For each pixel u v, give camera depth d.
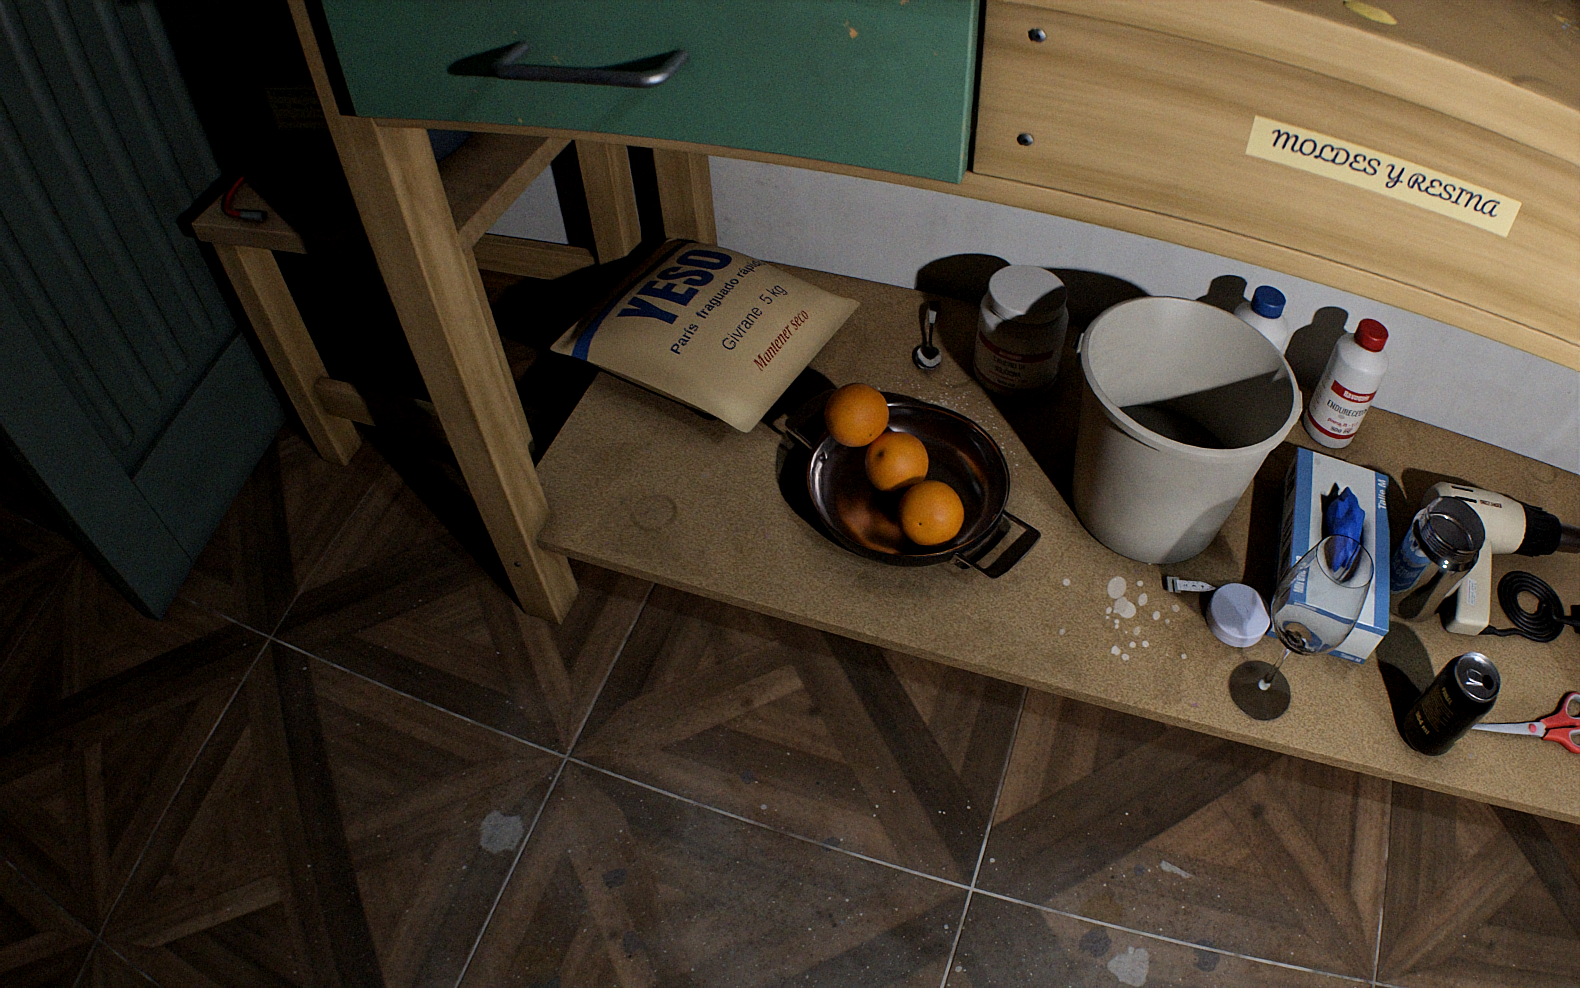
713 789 1.076
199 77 1.086
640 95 0.550
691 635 1.198
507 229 1.522
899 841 1.032
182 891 0.993
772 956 0.961
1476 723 0.818
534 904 0.998
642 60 0.529
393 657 1.189
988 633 0.998
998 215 1.210
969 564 0.998
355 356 1.542
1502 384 1.082
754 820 1.053
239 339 1.295
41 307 0.918
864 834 1.039
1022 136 0.509
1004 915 0.976
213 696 1.157
